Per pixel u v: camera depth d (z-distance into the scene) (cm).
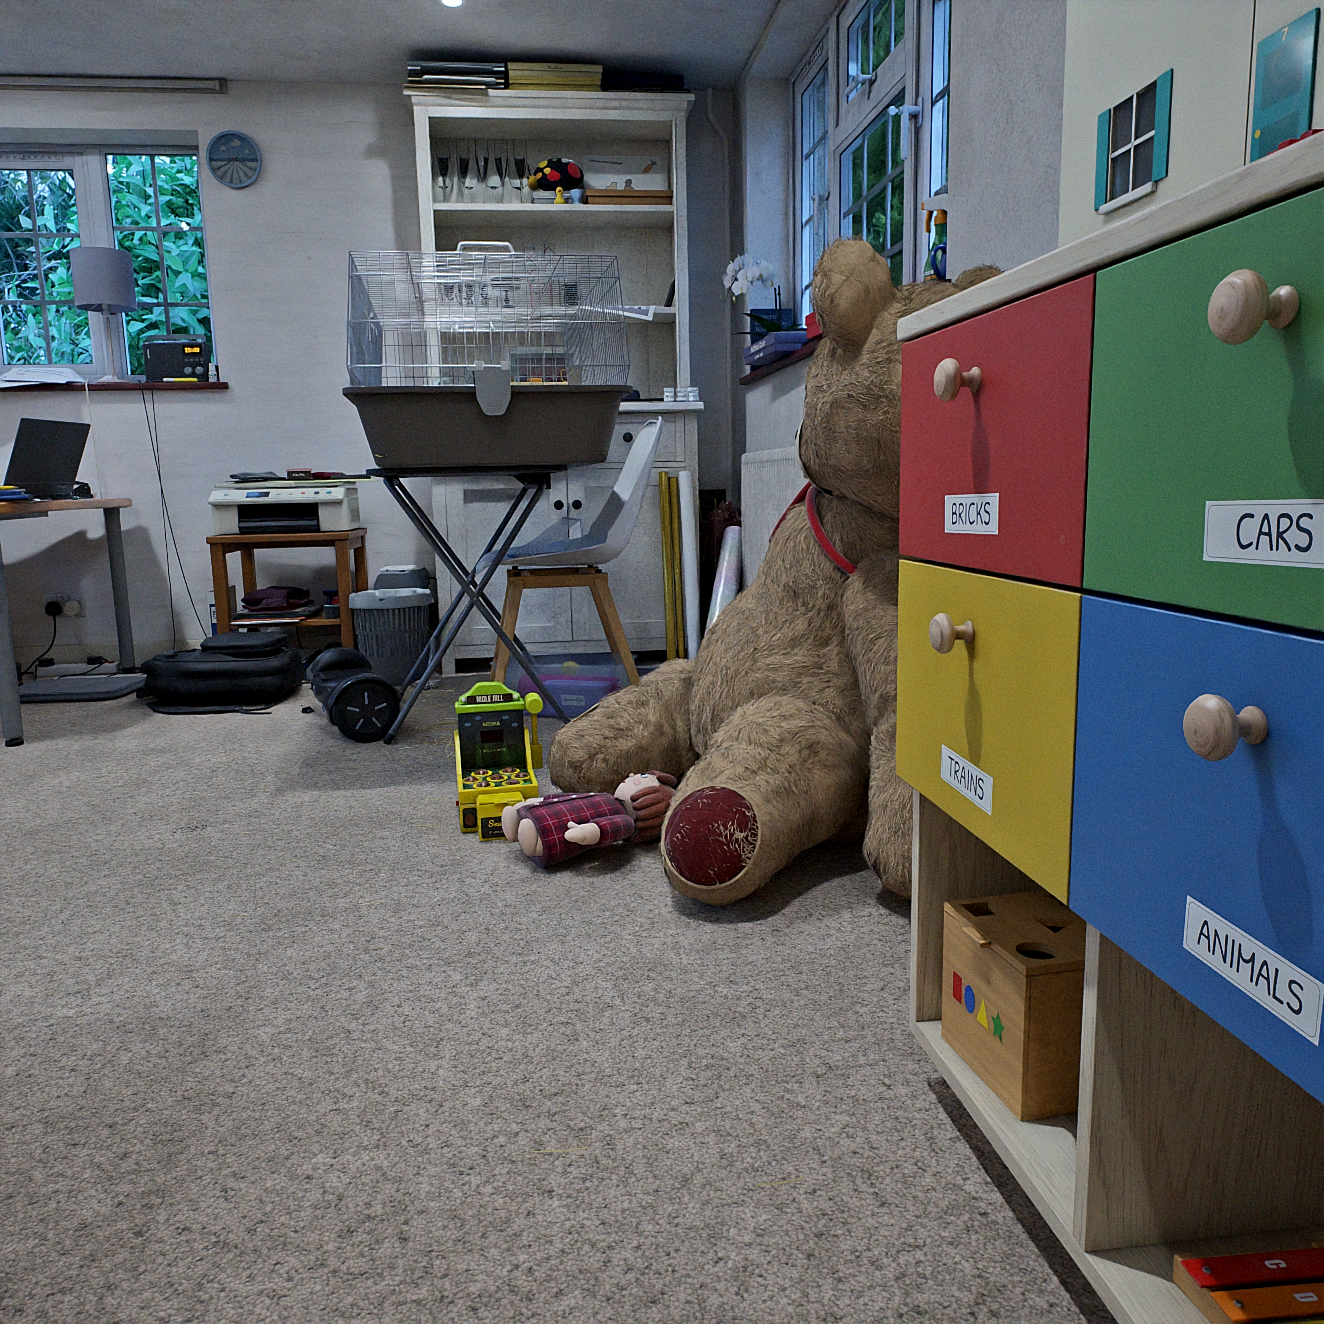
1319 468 48.5
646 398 375.4
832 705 174.0
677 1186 97.3
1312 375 48.7
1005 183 178.1
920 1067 116.0
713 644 197.5
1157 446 60.9
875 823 156.4
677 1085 113.7
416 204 382.9
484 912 161.1
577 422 235.0
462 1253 89.5
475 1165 101.0
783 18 320.7
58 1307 84.6
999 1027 95.7
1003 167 178.6
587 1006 131.3
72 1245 91.5
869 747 174.3
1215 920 57.4
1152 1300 72.7
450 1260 88.7
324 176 377.7
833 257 144.5
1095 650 68.5
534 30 334.3
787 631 180.5
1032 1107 93.1
